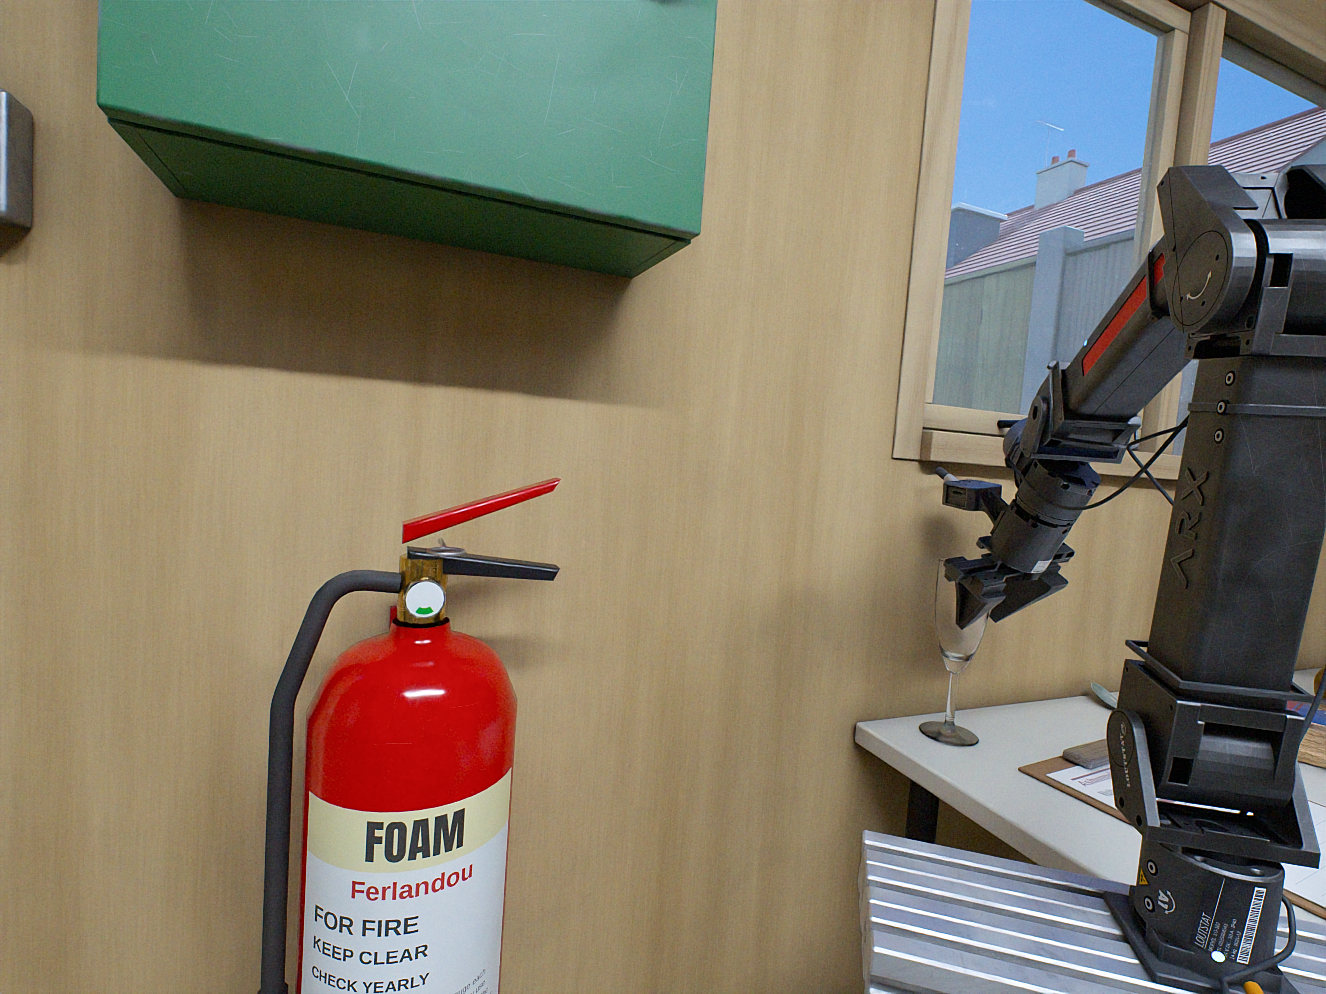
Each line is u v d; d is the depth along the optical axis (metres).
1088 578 0.918
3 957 0.487
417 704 0.430
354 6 0.391
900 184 0.737
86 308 0.472
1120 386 0.502
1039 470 0.612
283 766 0.448
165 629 0.508
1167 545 0.388
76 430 0.476
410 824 0.425
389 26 0.399
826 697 0.759
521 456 0.601
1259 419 0.334
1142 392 0.505
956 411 0.824
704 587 0.686
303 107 0.385
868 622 0.774
